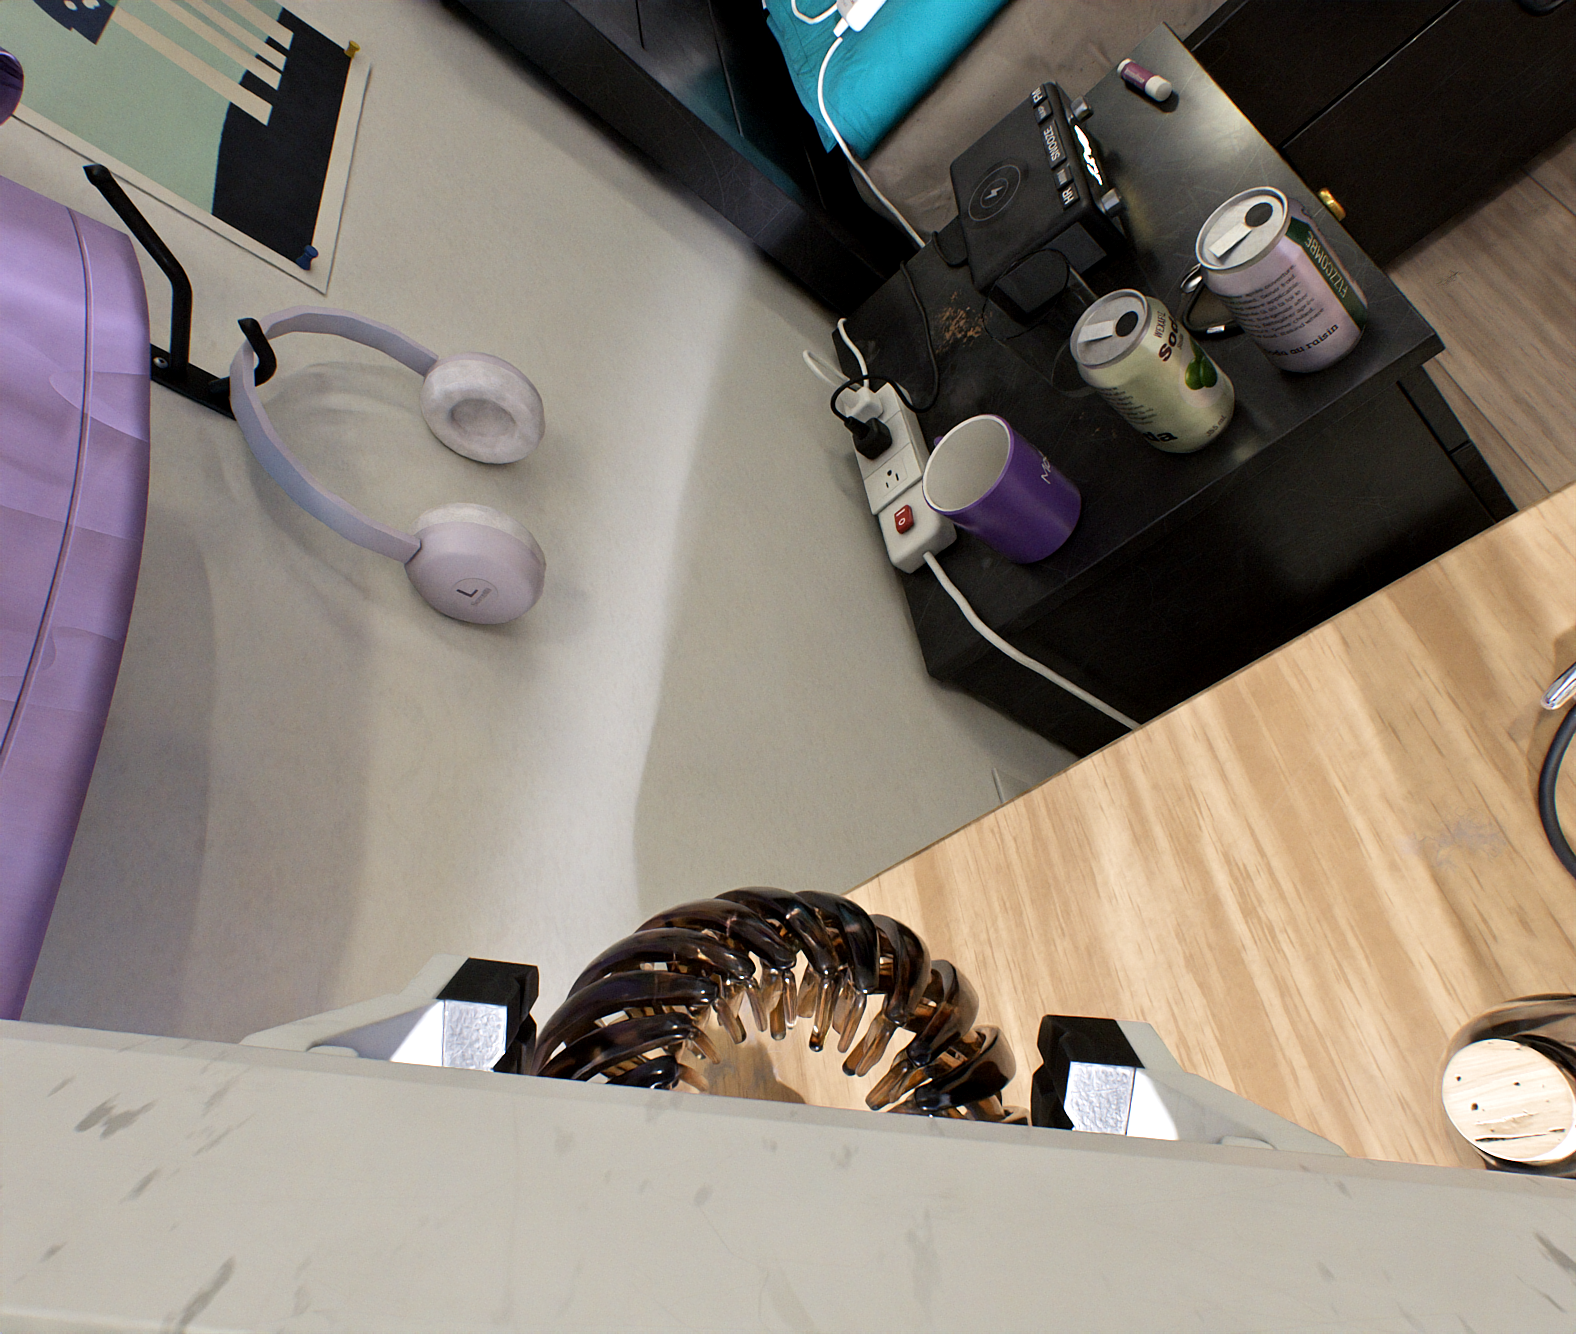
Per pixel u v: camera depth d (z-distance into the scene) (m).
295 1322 0.070
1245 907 0.276
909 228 1.185
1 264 0.347
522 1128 0.094
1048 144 0.886
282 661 0.458
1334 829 0.267
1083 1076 0.135
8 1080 0.095
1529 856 0.235
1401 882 0.252
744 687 0.700
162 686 0.413
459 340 0.682
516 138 0.902
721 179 1.068
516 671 0.557
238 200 0.600
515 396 0.591
